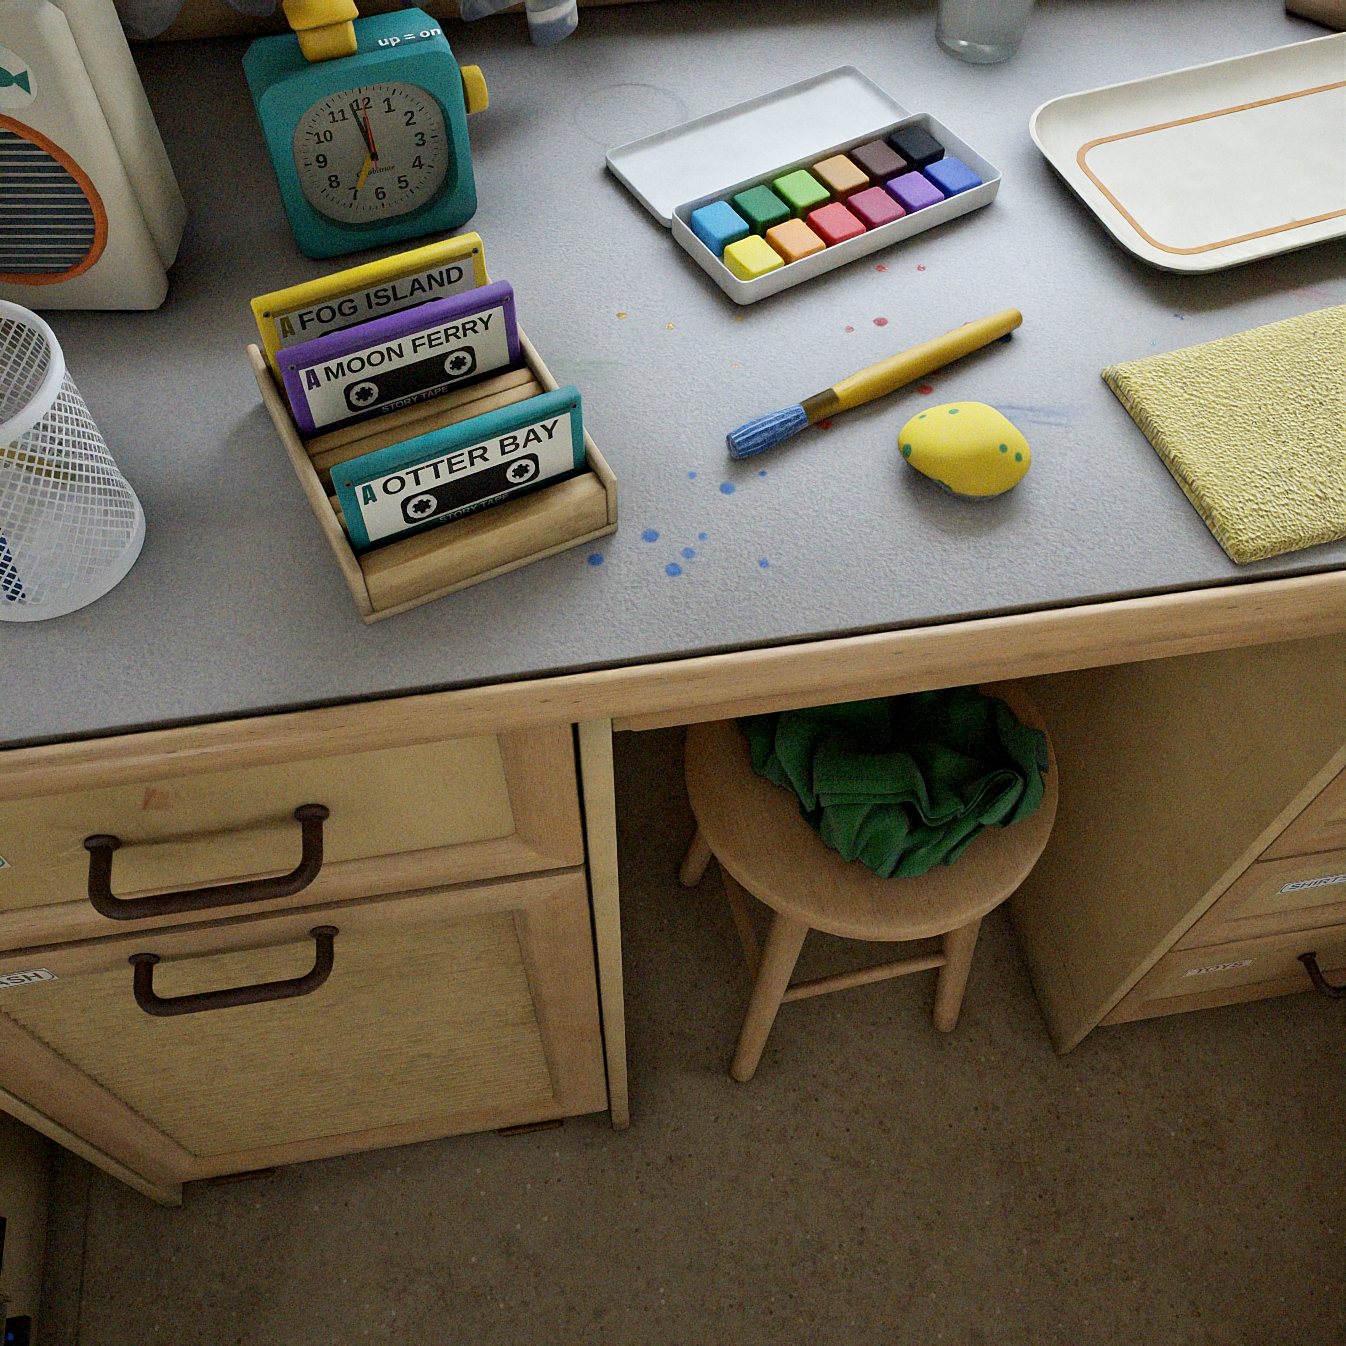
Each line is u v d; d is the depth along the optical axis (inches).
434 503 19.59
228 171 26.61
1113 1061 47.97
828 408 22.48
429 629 20.25
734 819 36.00
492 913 29.01
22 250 22.52
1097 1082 47.53
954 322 24.31
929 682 21.61
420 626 20.28
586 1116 46.66
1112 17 30.18
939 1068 47.75
